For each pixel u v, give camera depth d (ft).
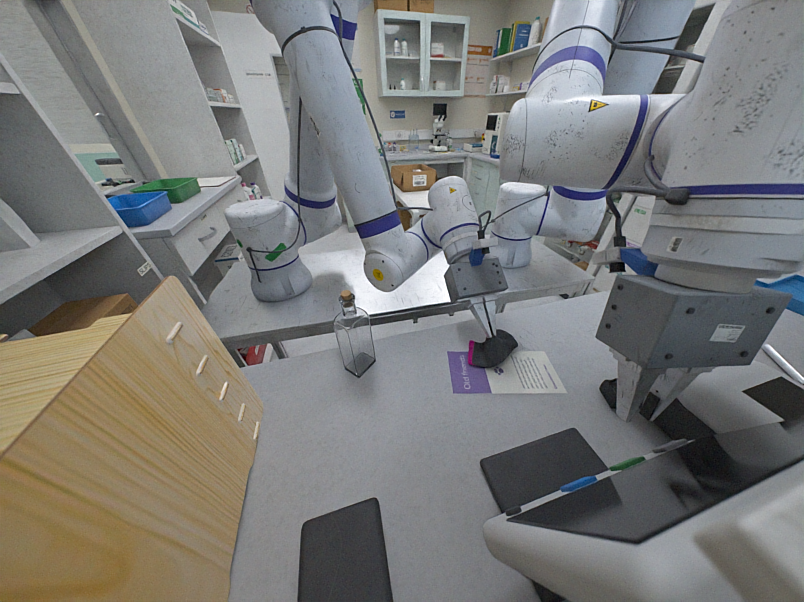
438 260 3.392
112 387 0.608
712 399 1.064
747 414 0.980
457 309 2.762
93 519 0.519
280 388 1.520
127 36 3.538
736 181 0.567
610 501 0.530
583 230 2.692
